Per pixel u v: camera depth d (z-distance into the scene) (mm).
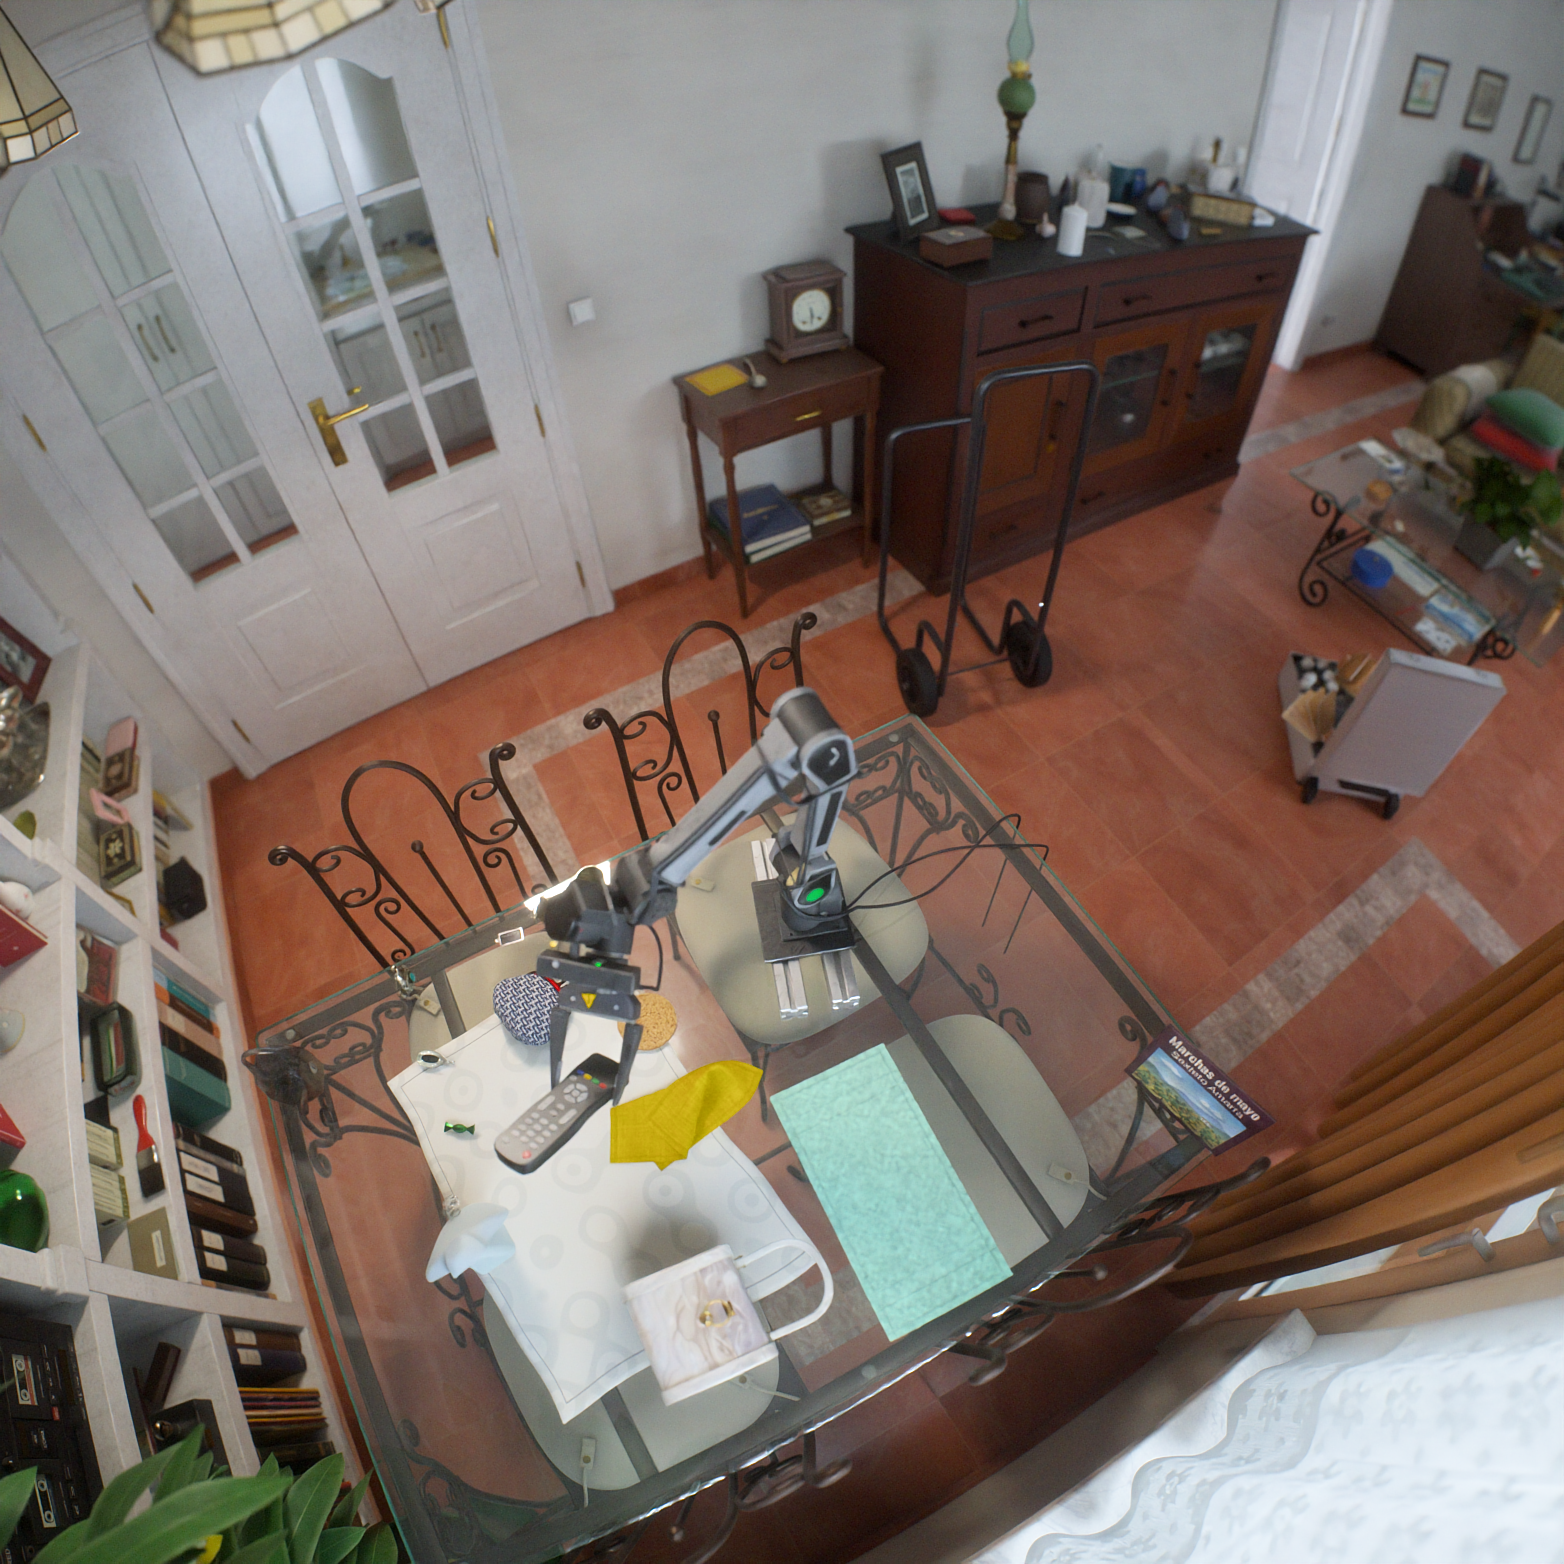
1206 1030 1856
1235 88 2303
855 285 2351
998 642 2545
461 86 1491
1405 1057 1431
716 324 2282
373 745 2621
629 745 2523
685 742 2511
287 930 2233
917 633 2398
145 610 1998
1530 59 2634
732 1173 1082
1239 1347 1108
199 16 359
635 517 2666
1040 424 2457
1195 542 2914
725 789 944
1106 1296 762
